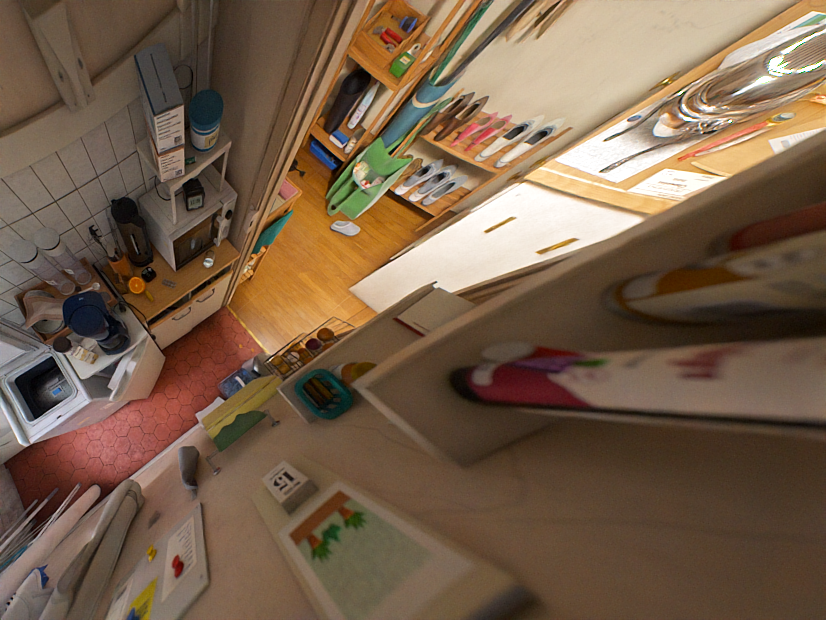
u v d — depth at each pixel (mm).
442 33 1858
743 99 1018
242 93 817
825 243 281
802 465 236
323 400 558
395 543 257
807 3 1219
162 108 652
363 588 243
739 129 1142
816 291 282
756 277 290
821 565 201
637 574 209
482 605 210
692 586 202
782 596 195
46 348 1092
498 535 240
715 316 307
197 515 530
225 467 673
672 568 208
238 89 824
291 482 391
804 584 197
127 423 1812
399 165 1911
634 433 276
